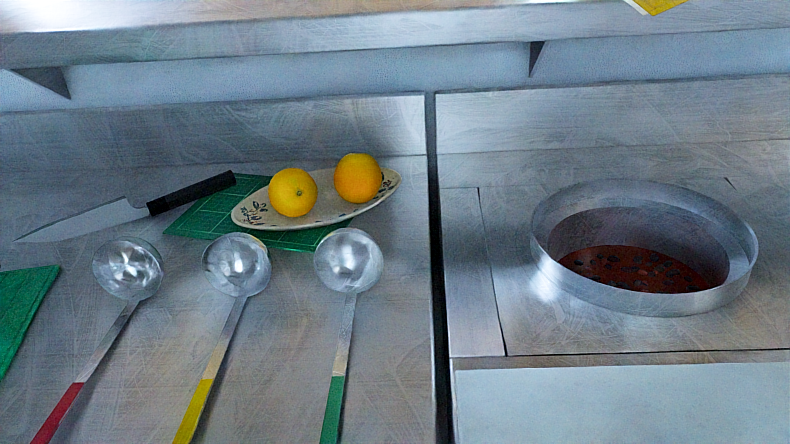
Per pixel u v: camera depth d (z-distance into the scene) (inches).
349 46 30.87
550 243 31.52
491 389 22.06
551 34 30.31
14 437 22.24
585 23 30.00
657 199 32.71
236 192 36.44
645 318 25.47
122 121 38.60
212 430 21.97
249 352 25.19
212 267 28.32
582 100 37.22
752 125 37.78
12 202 37.34
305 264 30.12
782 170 35.00
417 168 37.88
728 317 25.23
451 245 30.73
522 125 38.16
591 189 33.05
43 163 40.29
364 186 32.39
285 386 23.52
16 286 29.71
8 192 38.48
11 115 38.62
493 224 32.10
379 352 24.74
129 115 38.38
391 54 37.00
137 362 25.10
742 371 22.06
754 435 19.79
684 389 21.53
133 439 21.84
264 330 26.26
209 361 24.39
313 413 22.34
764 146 37.57
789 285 26.66
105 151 39.72
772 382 21.56
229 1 33.98
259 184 37.11
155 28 30.68
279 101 37.79
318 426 21.83
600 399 21.39
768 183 33.90
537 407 21.26
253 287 28.56
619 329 25.02
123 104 39.10
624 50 36.52
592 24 30.01
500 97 37.25
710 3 29.37
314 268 27.41
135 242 27.24
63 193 37.92
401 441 21.09
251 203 33.76
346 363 23.82
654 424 20.38
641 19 29.83
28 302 28.59
